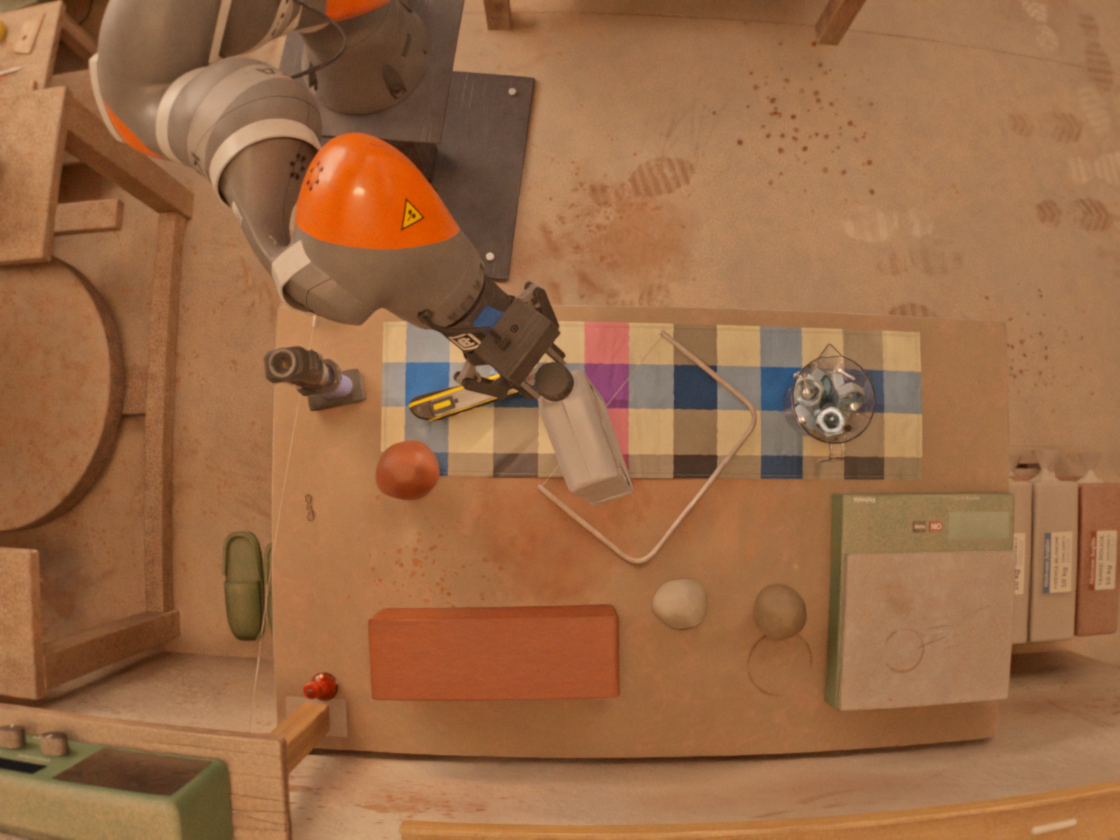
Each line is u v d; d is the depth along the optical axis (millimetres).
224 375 2248
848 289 2255
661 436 1442
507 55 2274
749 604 1436
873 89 2272
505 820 1180
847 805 1204
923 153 2267
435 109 1600
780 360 1446
